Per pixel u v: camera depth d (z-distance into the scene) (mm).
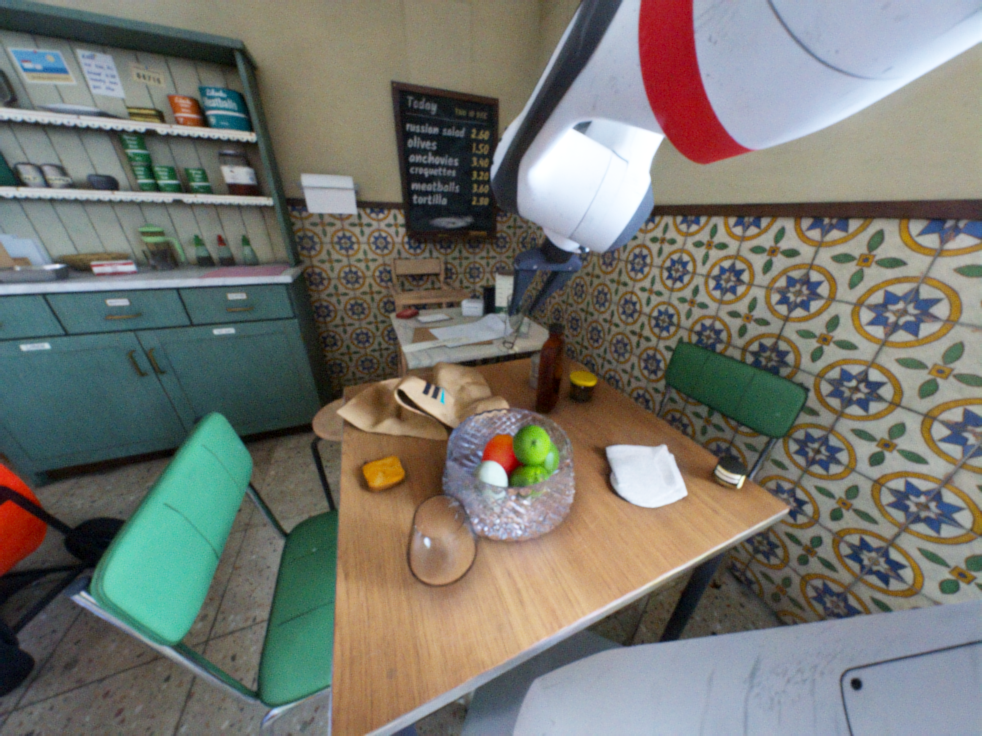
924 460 703
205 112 1420
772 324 935
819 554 909
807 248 836
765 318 949
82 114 1206
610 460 607
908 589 754
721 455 1141
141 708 811
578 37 169
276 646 579
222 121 1337
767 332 950
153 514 414
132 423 1450
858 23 99
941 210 628
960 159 607
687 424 1254
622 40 156
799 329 877
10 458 1335
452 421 687
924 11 92
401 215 1903
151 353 1340
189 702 823
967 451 648
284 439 1771
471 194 1978
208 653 914
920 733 71
